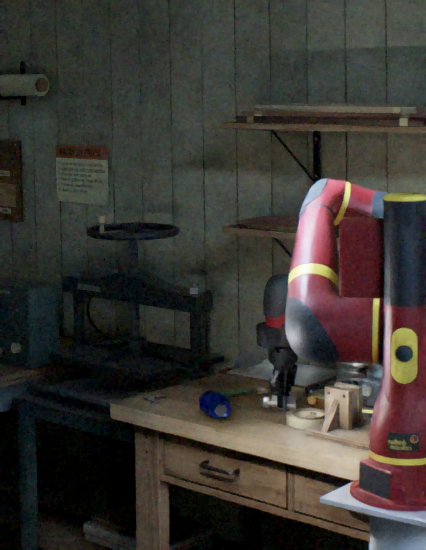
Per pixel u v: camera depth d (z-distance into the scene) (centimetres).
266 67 394.3
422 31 352.4
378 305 264.0
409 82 356.7
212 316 418.1
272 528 392.3
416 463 253.4
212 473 331.3
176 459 340.7
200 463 329.7
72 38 458.4
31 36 474.7
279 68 390.6
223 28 406.0
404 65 357.5
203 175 416.9
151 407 344.7
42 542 408.2
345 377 357.9
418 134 355.8
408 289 253.5
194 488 336.8
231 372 378.0
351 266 261.7
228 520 418.9
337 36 373.8
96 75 450.6
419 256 253.4
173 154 426.0
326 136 379.3
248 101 400.6
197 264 421.4
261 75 396.0
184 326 427.7
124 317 448.8
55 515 460.6
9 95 475.0
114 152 446.7
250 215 403.2
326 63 377.4
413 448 253.1
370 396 334.9
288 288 278.5
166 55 425.0
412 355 253.9
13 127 486.1
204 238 418.5
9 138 488.8
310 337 265.3
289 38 386.9
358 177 371.8
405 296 253.7
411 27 354.9
